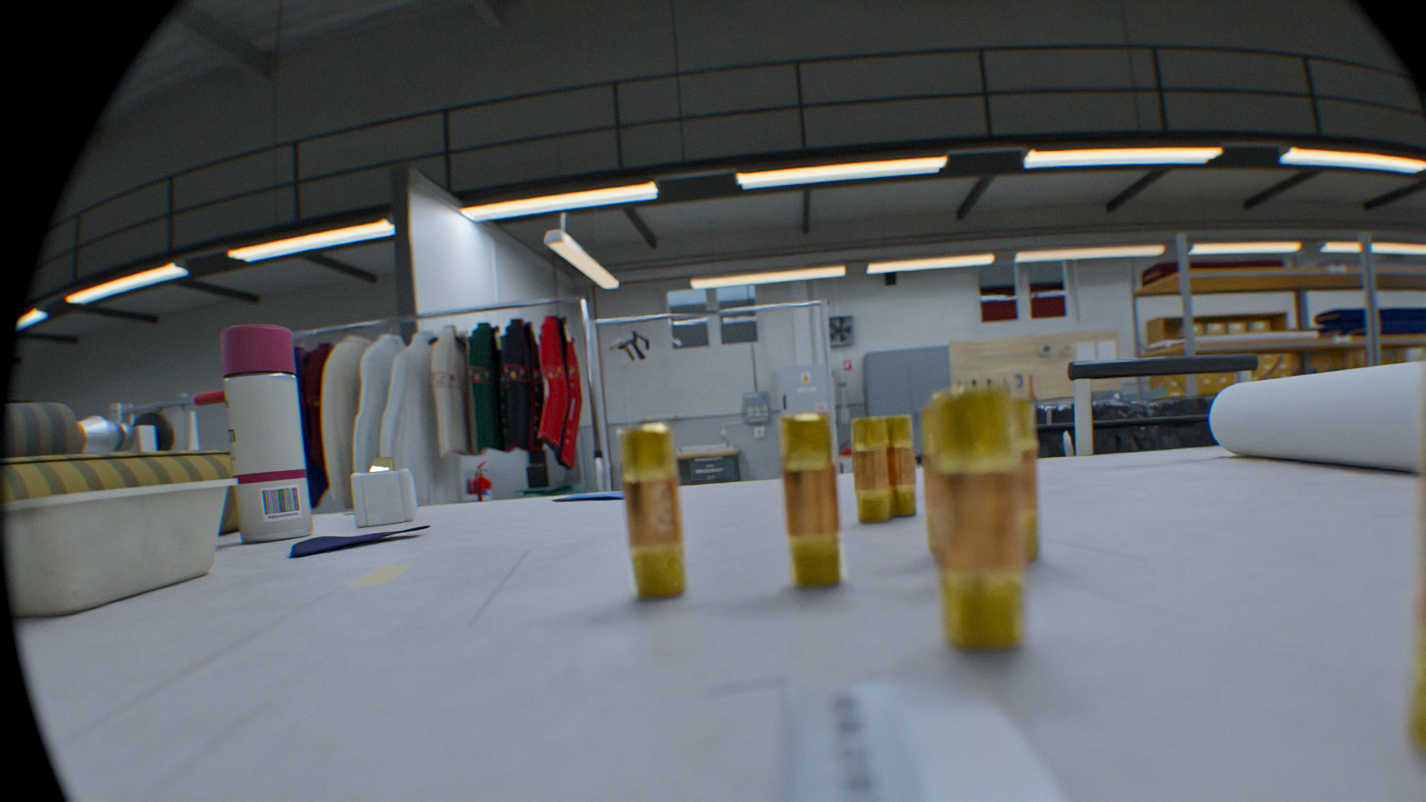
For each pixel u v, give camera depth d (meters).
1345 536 0.242
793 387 7.399
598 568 0.318
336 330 2.767
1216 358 0.866
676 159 7.459
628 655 0.180
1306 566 0.205
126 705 0.152
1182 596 0.189
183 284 6.603
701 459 7.123
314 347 7.830
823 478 0.236
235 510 0.701
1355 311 3.473
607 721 0.136
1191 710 0.116
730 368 7.624
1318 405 0.477
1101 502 0.407
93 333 7.972
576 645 0.193
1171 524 0.309
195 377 7.940
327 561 0.416
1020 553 0.158
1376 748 0.092
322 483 2.879
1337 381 0.464
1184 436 0.934
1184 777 0.094
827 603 0.218
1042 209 7.319
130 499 0.311
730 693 0.147
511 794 0.108
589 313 7.646
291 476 0.589
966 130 7.285
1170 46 5.806
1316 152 4.556
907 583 0.237
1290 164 5.816
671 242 7.539
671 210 6.643
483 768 0.118
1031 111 7.231
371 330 7.779
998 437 0.154
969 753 0.105
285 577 0.360
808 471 0.235
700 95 7.386
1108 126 7.201
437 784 0.112
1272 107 7.069
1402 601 0.157
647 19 7.336
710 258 7.534
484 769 0.117
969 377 7.478
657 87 7.399
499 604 0.255
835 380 7.581
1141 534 0.291
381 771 0.117
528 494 5.165
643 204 6.143
